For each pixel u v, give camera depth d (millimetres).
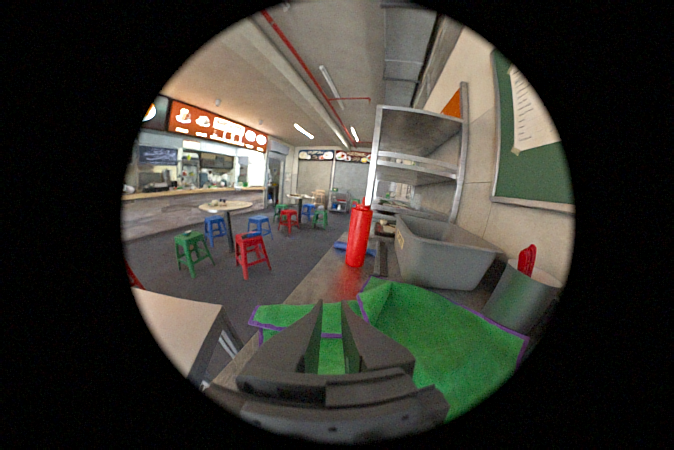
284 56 1023
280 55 967
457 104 477
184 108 1382
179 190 1781
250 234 1309
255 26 530
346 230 3483
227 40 501
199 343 130
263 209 4625
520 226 211
